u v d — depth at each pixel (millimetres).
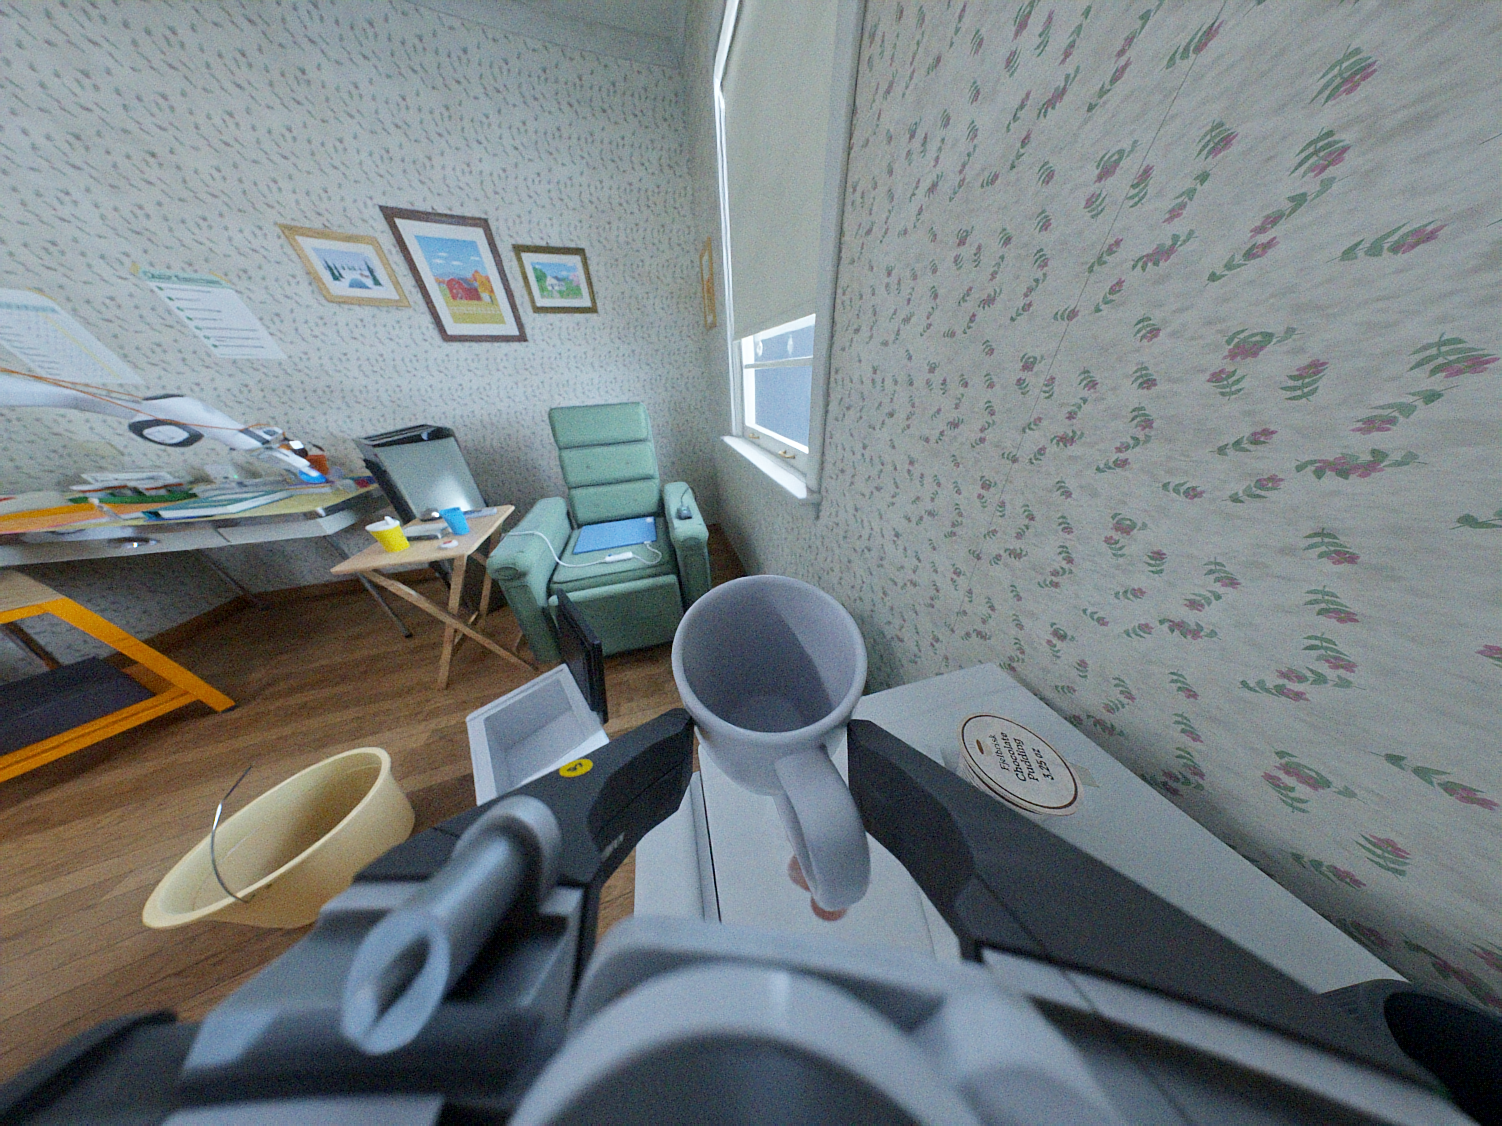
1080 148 325
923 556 574
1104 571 343
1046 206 349
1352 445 233
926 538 560
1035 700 374
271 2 1367
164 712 1366
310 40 1400
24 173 1433
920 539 574
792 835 138
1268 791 287
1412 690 235
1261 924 244
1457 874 243
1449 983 257
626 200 1729
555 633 1374
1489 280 207
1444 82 215
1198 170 271
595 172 1664
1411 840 250
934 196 459
